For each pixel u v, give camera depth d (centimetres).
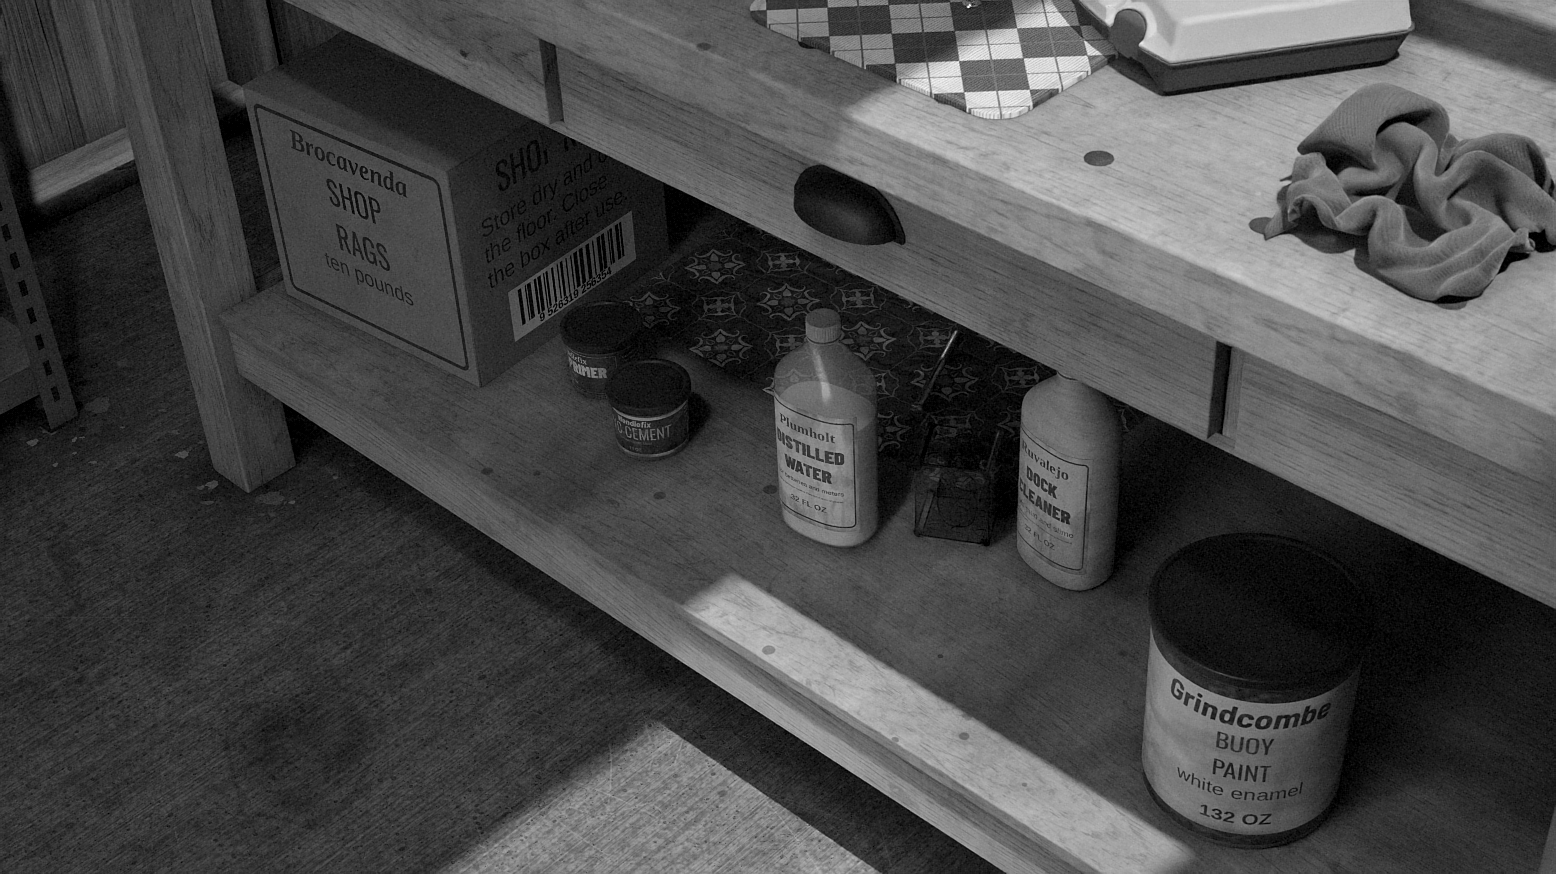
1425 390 117.9
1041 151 135.2
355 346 232.2
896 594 197.8
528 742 219.3
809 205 152.6
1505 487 124.4
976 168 134.3
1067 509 191.3
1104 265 130.4
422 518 247.8
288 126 222.9
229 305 239.0
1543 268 122.9
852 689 188.5
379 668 228.6
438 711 223.3
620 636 231.0
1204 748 167.3
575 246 229.2
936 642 192.7
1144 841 173.6
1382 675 187.1
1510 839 172.2
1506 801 175.4
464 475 215.3
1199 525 203.6
